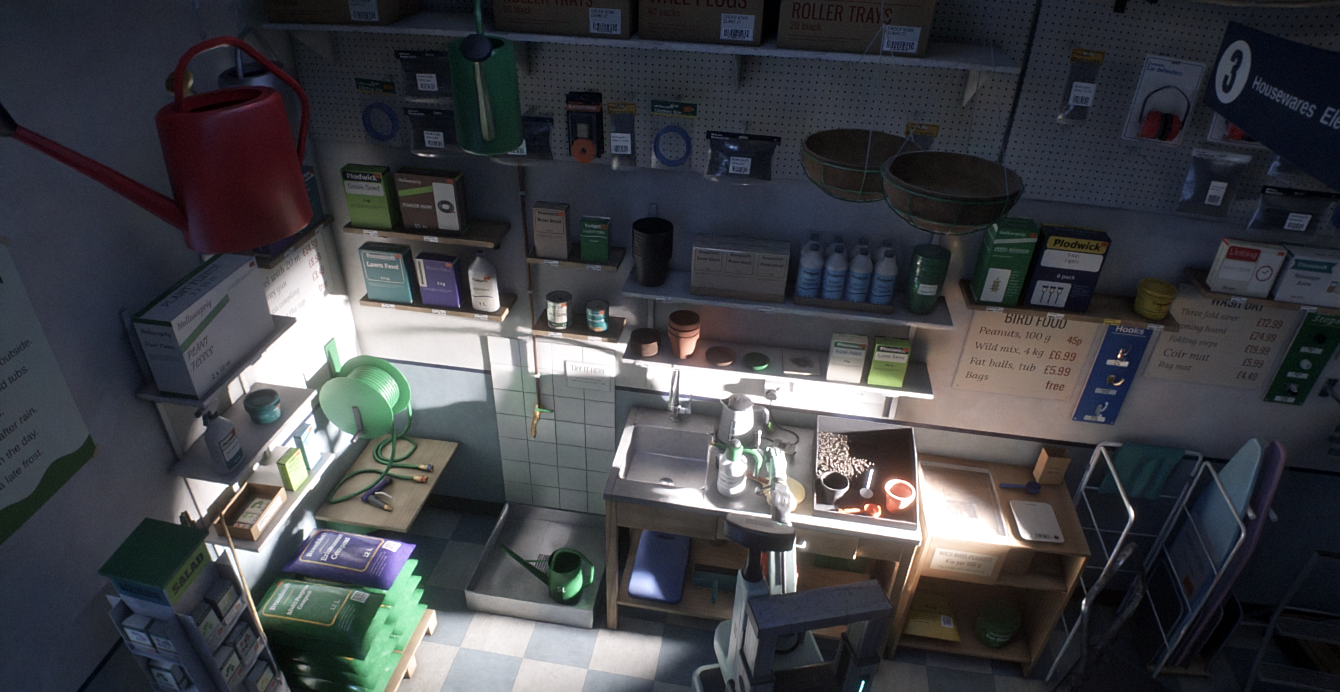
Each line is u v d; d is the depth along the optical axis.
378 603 3.037
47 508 2.024
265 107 1.320
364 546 3.213
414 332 3.566
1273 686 3.322
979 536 3.022
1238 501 2.939
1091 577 3.663
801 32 2.298
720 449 3.327
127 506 2.339
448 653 3.463
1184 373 2.988
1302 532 3.306
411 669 3.349
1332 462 3.085
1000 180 1.707
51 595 2.055
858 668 2.426
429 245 3.292
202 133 1.259
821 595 2.327
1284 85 1.467
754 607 2.284
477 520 4.140
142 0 2.137
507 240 3.210
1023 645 3.412
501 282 3.330
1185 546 3.296
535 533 4.016
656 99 2.762
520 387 3.627
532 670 3.400
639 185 2.972
